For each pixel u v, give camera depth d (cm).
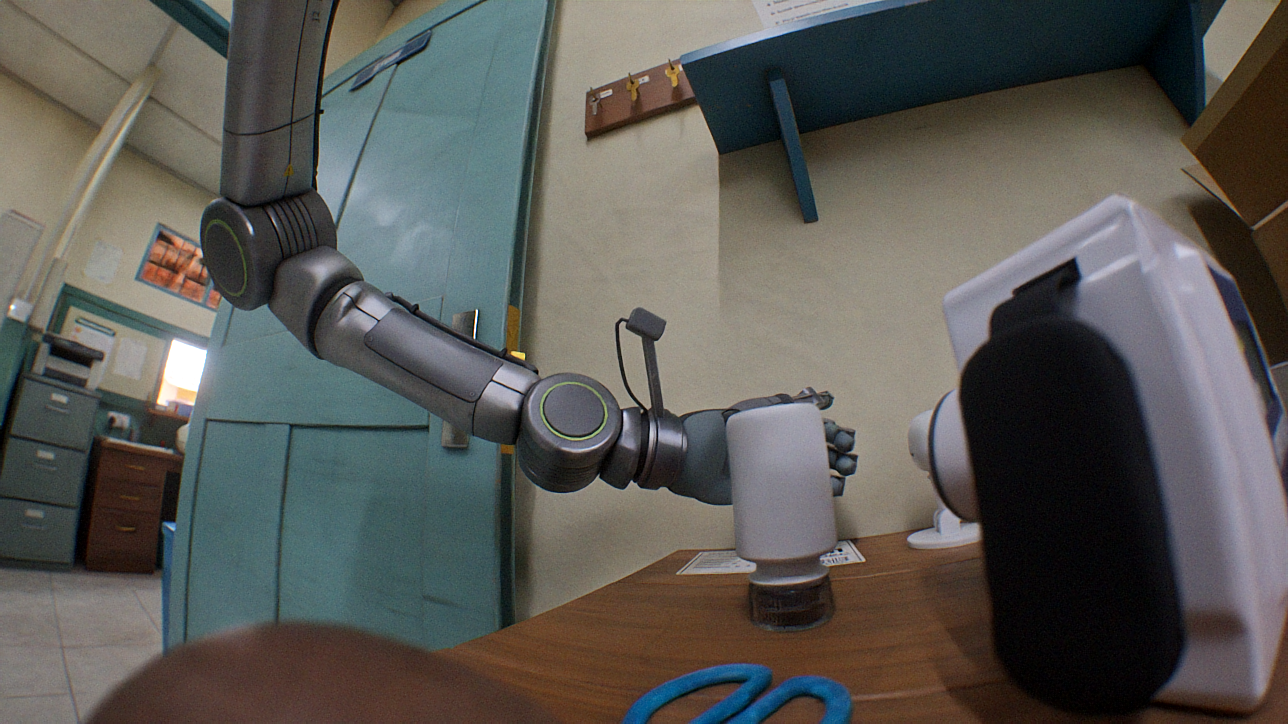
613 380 55.2
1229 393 5.5
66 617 75.0
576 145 75.2
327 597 46.2
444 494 45.7
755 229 55.2
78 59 144.0
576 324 60.7
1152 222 7.4
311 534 51.5
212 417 73.2
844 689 9.6
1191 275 7.1
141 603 113.3
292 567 50.4
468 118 74.9
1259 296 23.5
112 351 190.6
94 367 153.7
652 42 78.8
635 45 80.5
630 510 47.7
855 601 18.7
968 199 44.6
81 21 126.3
